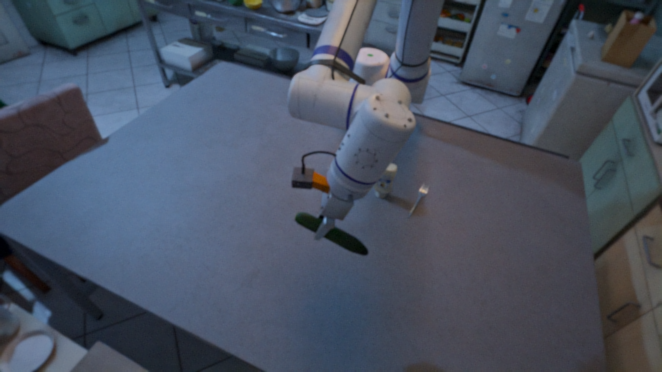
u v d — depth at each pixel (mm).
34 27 3335
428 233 1172
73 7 3213
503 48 3127
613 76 1900
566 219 1257
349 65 739
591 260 1135
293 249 1092
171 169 1308
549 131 2245
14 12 3274
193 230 1118
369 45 3867
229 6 2288
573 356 912
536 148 1554
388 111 561
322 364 860
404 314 965
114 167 1296
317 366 856
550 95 2325
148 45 3689
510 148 1537
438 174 1384
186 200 1205
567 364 897
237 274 1019
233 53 3159
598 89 1972
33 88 2986
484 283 1050
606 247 1572
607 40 2039
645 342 1084
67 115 1322
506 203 1295
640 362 1074
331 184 669
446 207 1261
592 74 1938
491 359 894
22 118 1195
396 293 1009
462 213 1245
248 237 1113
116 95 2988
